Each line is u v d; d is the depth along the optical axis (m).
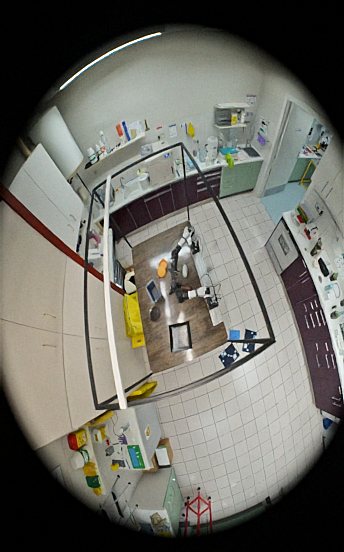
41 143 0.814
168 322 1.550
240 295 2.357
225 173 2.437
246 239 2.661
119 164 2.157
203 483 1.430
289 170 2.336
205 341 1.426
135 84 1.213
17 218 0.477
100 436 1.023
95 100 1.160
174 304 1.601
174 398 2.020
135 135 1.756
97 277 1.444
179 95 1.511
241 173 2.501
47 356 0.581
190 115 1.824
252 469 1.361
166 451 1.575
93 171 2.011
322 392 1.220
